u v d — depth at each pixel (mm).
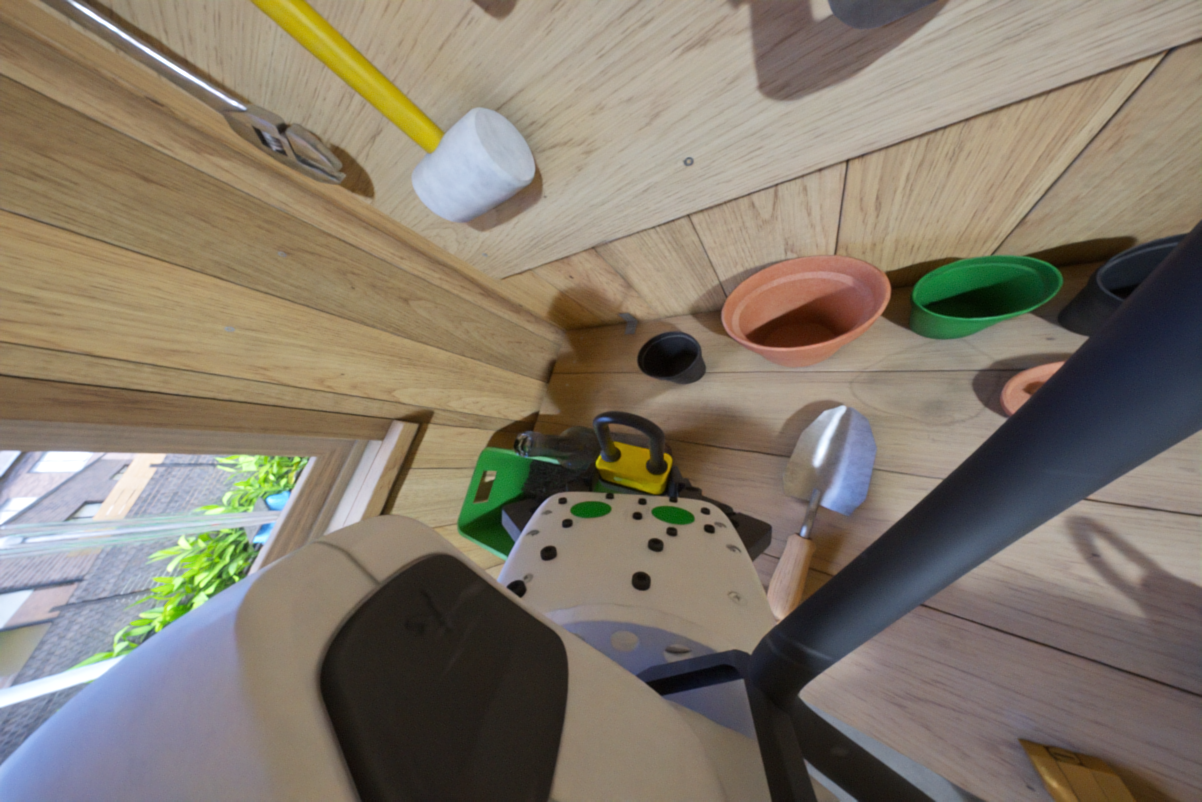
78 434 287
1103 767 193
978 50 147
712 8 147
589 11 154
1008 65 151
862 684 267
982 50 147
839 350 377
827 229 299
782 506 349
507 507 167
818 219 289
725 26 152
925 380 321
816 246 324
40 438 273
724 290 441
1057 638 224
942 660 248
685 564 98
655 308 534
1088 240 267
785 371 405
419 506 482
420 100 212
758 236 323
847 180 246
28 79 232
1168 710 193
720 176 235
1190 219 235
